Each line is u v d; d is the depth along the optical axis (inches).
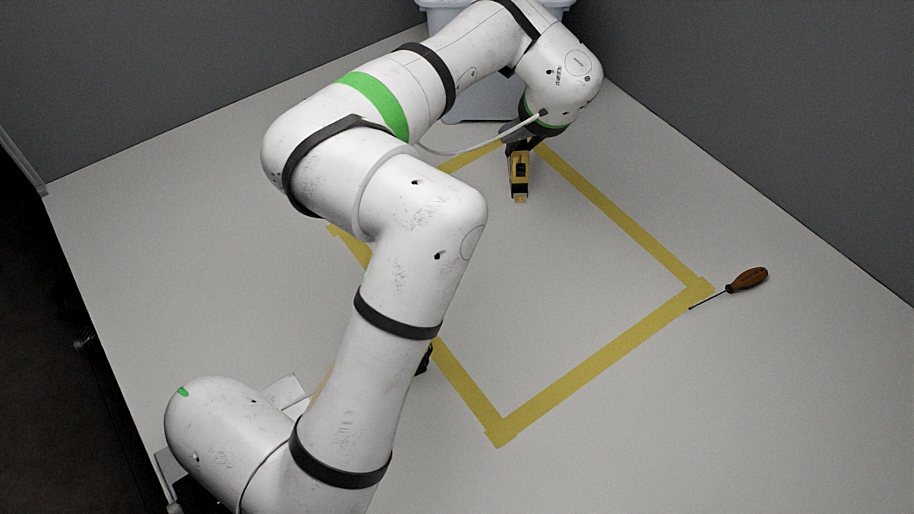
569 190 55.69
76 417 77.51
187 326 48.08
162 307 49.13
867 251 49.12
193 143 59.98
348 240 52.75
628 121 60.84
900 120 42.08
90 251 52.50
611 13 59.72
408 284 26.89
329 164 27.61
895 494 39.89
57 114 53.78
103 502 71.40
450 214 26.21
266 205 55.19
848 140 45.96
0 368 81.62
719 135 56.02
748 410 43.44
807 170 50.15
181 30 55.46
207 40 57.49
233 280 50.54
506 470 41.30
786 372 45.07
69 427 76.75
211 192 56.21
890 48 40.37
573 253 51.62
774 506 39.64
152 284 50.43
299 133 28.43
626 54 60.74
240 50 60.09
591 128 60.33
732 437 42.34
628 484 40.63
